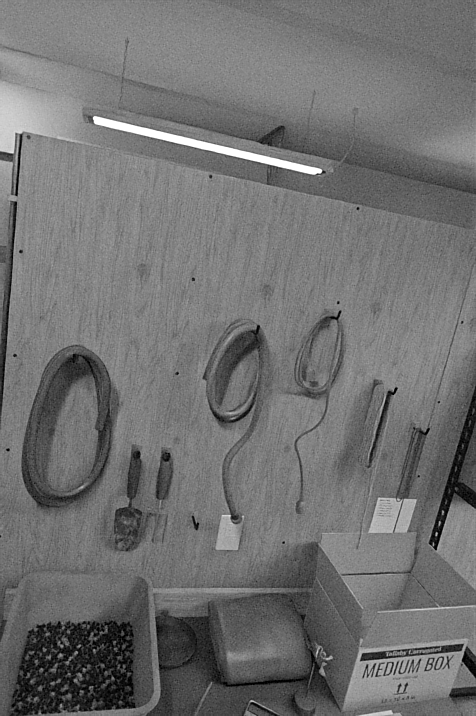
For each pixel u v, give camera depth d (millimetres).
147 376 1223
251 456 1345
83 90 3003
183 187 1128
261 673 1179
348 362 1336
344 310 1294
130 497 1255
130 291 1161
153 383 1231
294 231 1211
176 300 1190
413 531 1539
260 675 1179
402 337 1353
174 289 1182
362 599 1433
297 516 1428
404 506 1502
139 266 1151
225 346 1140
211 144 2204
